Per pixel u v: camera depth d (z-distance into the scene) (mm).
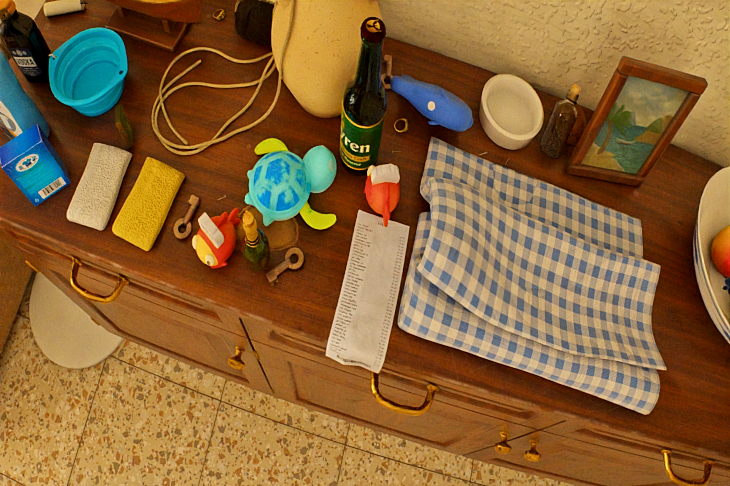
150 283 650
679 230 751
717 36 641
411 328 623
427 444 1239
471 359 643
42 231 641
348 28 605
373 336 640
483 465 1400
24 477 1240
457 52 833
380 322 648
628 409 637
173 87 746
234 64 772
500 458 1190
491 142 767
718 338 689
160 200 658
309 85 647
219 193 690
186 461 1320
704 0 607
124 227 636
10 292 1288
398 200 681
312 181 689
